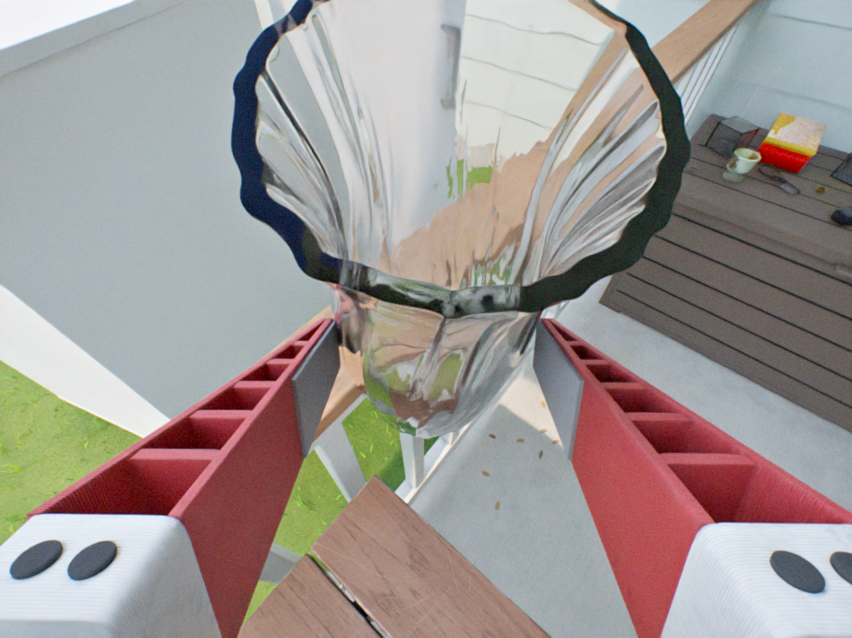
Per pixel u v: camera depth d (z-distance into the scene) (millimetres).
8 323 571
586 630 940
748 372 1320
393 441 1200
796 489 54
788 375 1237
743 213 1036
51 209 434
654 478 58
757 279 1124
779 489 56
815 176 1129
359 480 567
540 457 1187
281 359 95
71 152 436
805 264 1028
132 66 468
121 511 61
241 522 65
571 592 985
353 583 403
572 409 91
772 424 1249
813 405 1245
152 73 492
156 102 506
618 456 70
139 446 64
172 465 62
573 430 91
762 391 1319
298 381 90
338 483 553
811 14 1122
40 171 416
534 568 1016
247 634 378
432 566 412
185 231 603
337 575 407
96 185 469
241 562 65
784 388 1273
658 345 1431
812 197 1069
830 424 1248
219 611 59
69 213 452
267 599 395
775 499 57
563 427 97
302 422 92
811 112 1245
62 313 475
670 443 72
